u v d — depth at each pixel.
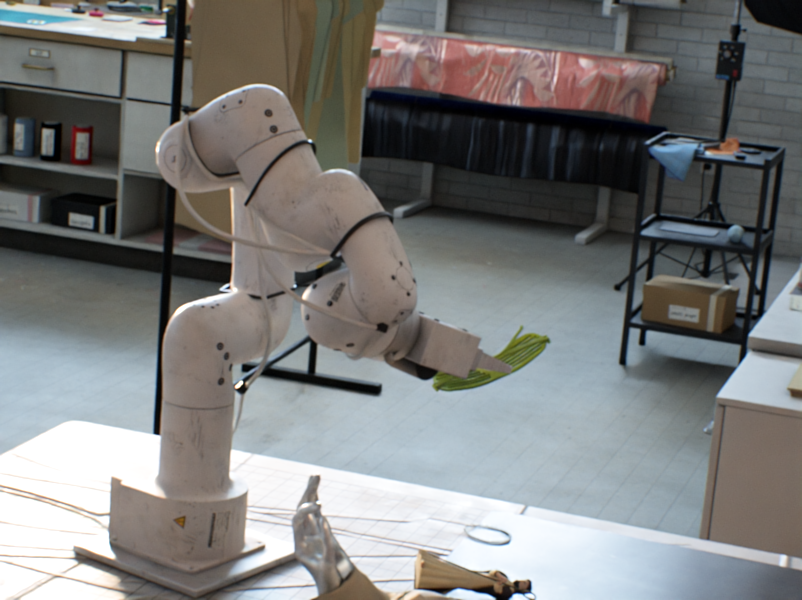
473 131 9.074
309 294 1.977
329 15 5.455
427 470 5.509
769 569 2.266
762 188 6.564
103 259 7.727
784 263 8.894
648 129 9.000
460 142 9.093
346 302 1.947
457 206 9.581
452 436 5.848
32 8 8.275
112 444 2.523
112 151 7.954
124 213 7.632
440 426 5.939
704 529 3.894
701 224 7.002
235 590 2.071
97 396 5.949
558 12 9.223
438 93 9.437
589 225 9.376
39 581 2.052
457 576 2.088
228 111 1.991
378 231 1.948
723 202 9.138
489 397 6.301
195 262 7.593
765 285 6.959
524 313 7.499
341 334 1.960
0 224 7.794
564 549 2.274
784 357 4.185
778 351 4.213
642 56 8.963
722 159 6.591
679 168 6.622
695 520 5.279
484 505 2.406
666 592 2.167
